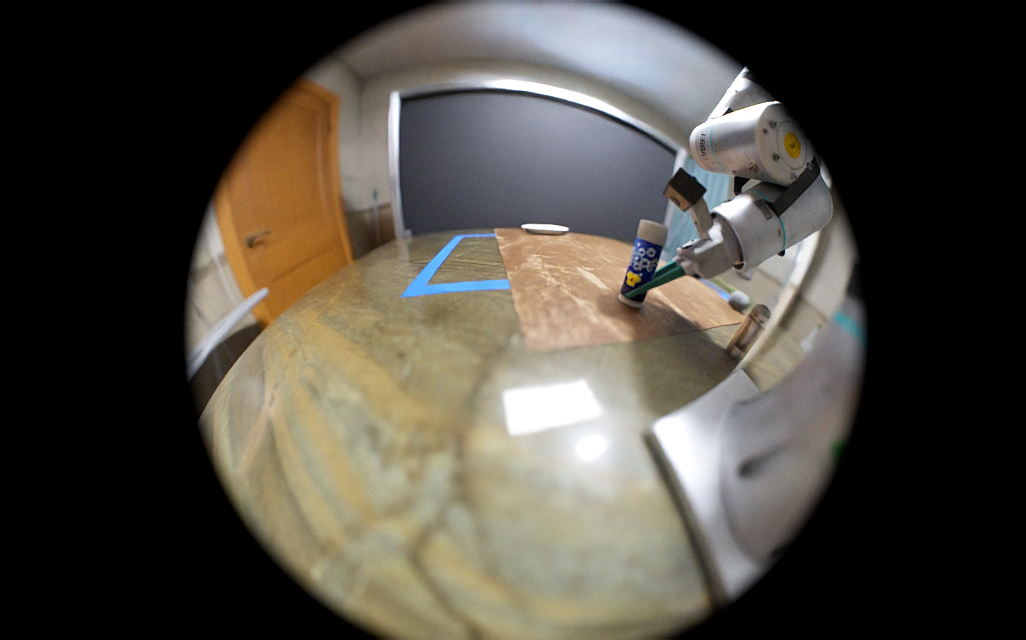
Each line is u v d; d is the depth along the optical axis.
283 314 0.182
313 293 0.257
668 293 0.331
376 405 0.104
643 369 0.153
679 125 0.817
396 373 0.131
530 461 0.091
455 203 0.780
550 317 0.212
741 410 0.075
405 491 0.065
